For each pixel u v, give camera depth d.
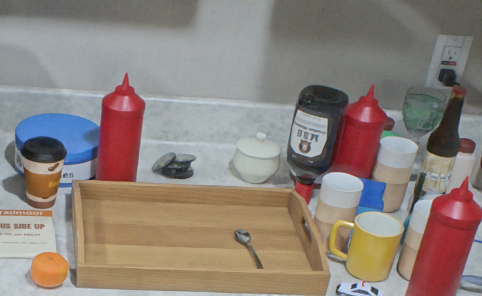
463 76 2.145
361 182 1.841
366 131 1.935
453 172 2.078
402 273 1.834
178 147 2.192
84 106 2.150
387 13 2.067
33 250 1.809
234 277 1.747
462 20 2.078
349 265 1.833
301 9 2.061
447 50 2.105
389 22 2.078
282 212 1.983
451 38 2.093
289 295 1.773
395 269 1.865
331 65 2.129
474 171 2.143
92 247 1.834
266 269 1.751
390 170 1.971
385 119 1.939
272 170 2.058
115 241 1.856
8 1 2.045
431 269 1.715
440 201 1.678
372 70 2.135
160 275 1.737
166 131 2.185
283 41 2.098
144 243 1.857
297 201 1.931
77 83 2.144
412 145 1.989
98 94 2.140
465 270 1.879
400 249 1.922
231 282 1.752
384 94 2.166
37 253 1.802
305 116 1.905
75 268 1.783
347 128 1.951
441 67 2.125
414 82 2.151
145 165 2.116
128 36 2.088
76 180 1.952
